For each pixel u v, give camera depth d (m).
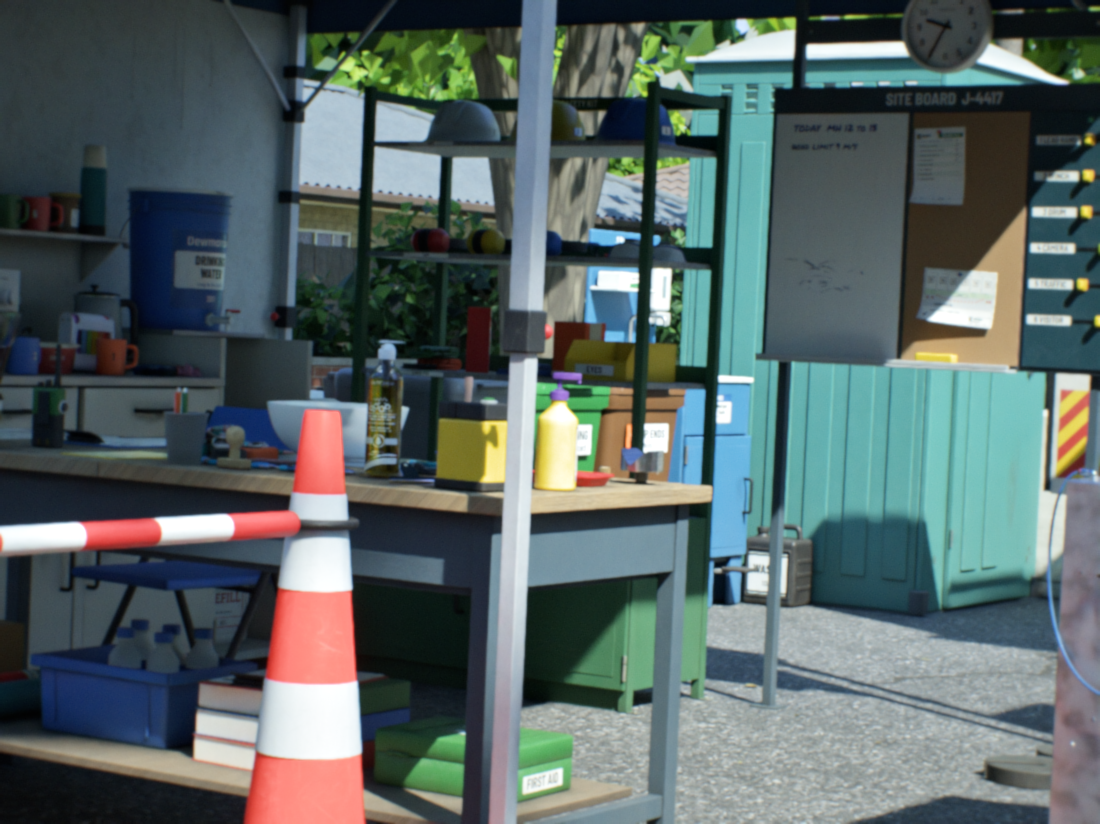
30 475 4.799
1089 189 6.552
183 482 4.531
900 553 9.674
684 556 4.717
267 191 8.069
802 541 9.777
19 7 7.138
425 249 7.405
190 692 4.897
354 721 3.844
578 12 7.555
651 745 4.725
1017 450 10.248
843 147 6.950
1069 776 4.177
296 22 8.076
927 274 6.807
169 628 5.044
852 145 6.934
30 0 7.171
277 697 3.812
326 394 8.282
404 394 8.064
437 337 7.709
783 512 7.106
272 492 4.416
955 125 6.763
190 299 7.245
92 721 4.945
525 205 4.032
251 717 4.678
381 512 4.333
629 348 7.271
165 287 7.230
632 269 9.848
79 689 4.959
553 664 6.986
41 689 5.017
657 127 6.836
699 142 7.213
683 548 4.712
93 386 7.249
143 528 3.514
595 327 7.267
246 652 7.175
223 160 7.888
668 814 4.723
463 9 7.795
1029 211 6.651
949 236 6.774
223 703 4.725
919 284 6.823
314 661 3.803
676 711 4.726
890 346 6.873
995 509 10.075
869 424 9.745
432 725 4.645
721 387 9.596
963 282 6.751
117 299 6.993
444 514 4.259
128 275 7.555
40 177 7.239
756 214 10.017
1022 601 10.367
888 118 6.874
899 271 6.857
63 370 6.648
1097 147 6.540
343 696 3.822
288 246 8.098
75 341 6.769
